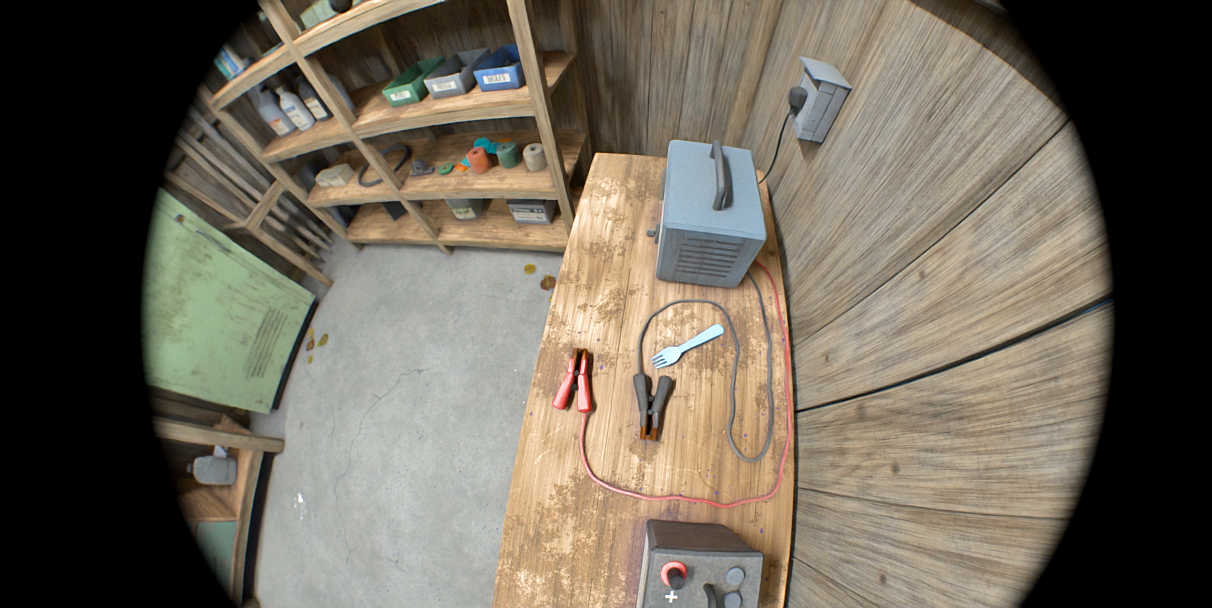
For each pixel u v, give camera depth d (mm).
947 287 237
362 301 1455
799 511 460
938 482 208
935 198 250
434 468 1100
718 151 450
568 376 496
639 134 1265
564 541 403
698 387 506
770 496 421
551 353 534
